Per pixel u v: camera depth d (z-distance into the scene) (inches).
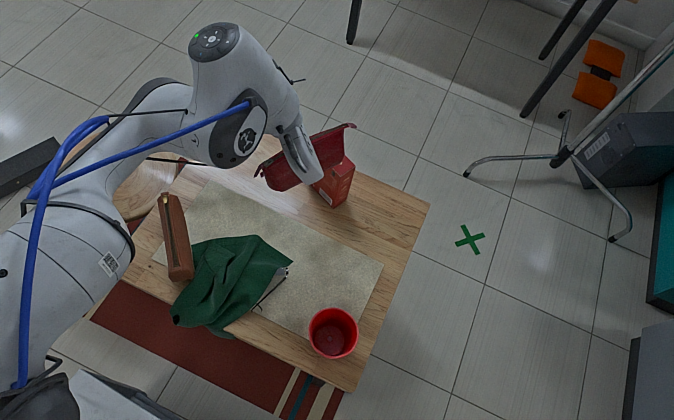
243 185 46.59
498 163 82.07
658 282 70.22
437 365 64.26
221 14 90.63
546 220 77.72
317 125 80.94
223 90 21.60
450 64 92.14
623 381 66.52
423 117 84.85
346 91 85.43
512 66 94.13
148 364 59.67
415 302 68.11
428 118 84.89
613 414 64.16
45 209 15.80
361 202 47.40
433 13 98.70
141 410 39.31
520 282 71.76
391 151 80.34
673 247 70.49
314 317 37.44
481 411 62.15
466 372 64.29
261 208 45.52
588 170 74.32
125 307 62.37
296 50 88.71
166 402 57.90
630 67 98.58
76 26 84.56
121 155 18.92
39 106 75.65
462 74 91.29
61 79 78.68
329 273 43.27
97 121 20.69
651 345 64.09
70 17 85.48
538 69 94.68
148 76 81.30
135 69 81.75
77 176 18.18
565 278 73.07
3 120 73.62
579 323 69.83
